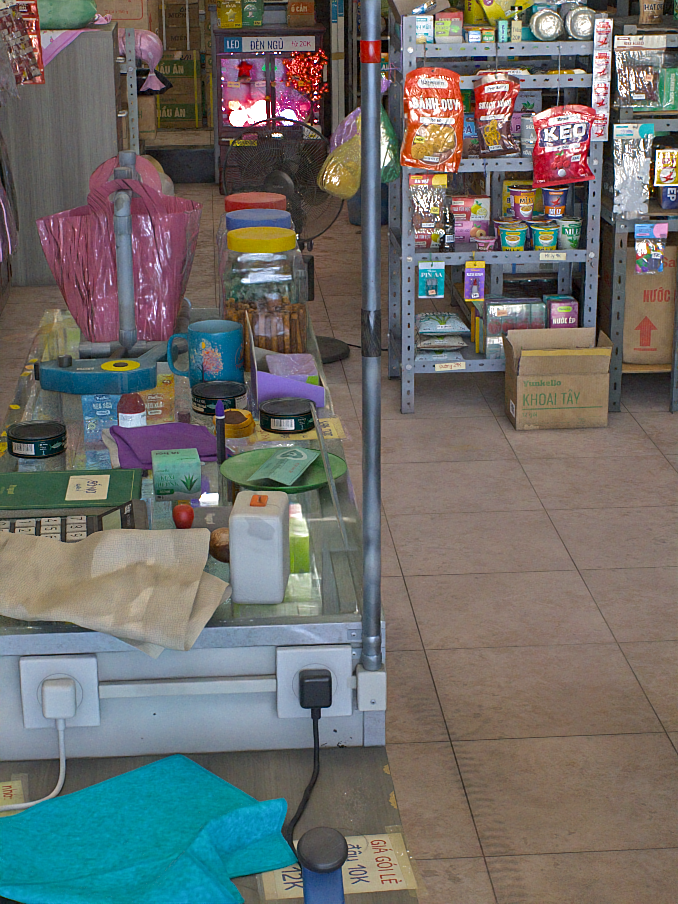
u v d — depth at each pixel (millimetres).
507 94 5445
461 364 5790
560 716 3726
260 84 9934
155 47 8026
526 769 3506
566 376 5597
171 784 1903
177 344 2976
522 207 5796
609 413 5811
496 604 4299
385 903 1686
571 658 4000
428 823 3310
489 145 5527
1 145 6465
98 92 7457
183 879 1679
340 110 10069
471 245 5963
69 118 7481
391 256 6115
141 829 1814
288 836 1794
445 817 3330
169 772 1929
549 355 5543
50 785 1909
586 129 5508
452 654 4026
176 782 1907
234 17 9675
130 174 2955
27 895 1683
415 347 5943
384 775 1925
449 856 3198
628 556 4595
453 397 6002
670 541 4695
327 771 1935
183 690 1940
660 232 5582
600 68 5502
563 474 5225
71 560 2036
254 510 1951
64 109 7468
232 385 2710
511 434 5601
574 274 6259
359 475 5230
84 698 1934
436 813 3345
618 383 5796
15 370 6371
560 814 3338
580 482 5155
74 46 7391
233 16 9672
